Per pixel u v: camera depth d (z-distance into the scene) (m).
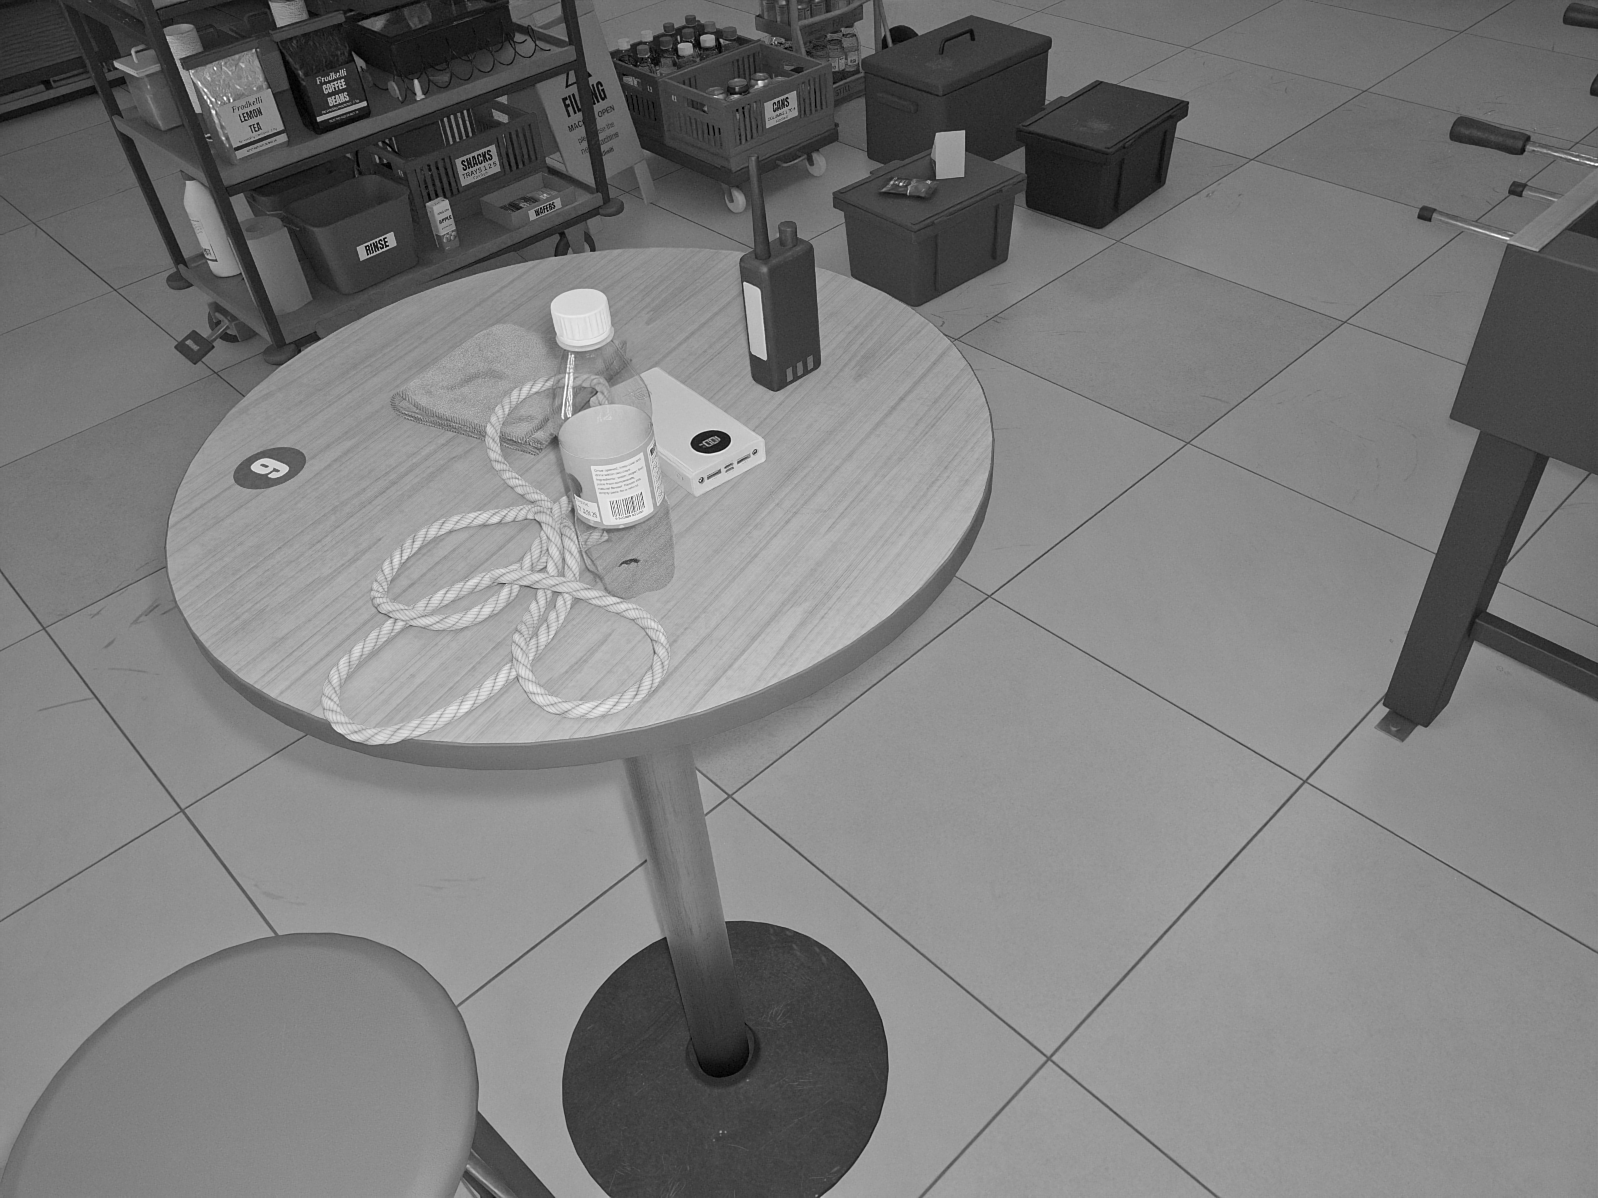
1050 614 2.355
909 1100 1.684
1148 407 2.827
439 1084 0.936
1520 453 1.728
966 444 0.990
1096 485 2.632
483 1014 1.817
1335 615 2.307
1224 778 2.048
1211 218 3.470
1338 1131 1.619
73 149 4.353
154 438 2.983
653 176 3.896
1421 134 3.781
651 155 4.015
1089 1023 1.749
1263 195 3.552
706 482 0.961
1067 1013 1.762
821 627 0.847
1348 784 2.024
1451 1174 1.572
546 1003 1.824
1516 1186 1.557
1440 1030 1.711
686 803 1.311
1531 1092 1.641
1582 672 1.857
